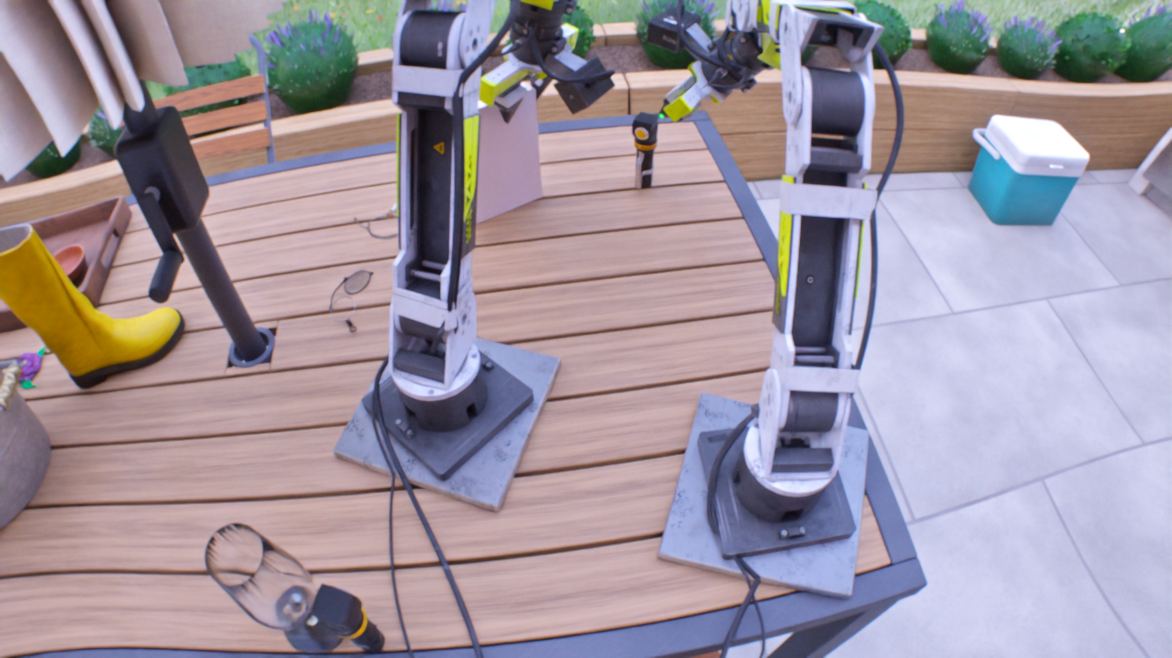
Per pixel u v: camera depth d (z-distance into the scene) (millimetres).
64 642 540
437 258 647
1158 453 1429
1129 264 1954
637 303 856
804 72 477
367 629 526
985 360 1685
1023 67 2130
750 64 740
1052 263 1956
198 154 1331
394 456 677
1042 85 2072
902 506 1411
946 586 1262
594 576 619
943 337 1748
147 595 583
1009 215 2045
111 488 670
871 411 1595
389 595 605
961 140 2183
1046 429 1513
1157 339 1706
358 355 809
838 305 559
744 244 927
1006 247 2009
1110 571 1228
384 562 629
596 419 741
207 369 796
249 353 803
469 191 590
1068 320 1775
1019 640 1149
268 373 800
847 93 471
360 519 661
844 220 538
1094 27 2054
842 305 541
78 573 604
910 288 1881
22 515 637
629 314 844
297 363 802
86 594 576
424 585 613
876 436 1545
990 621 1189
